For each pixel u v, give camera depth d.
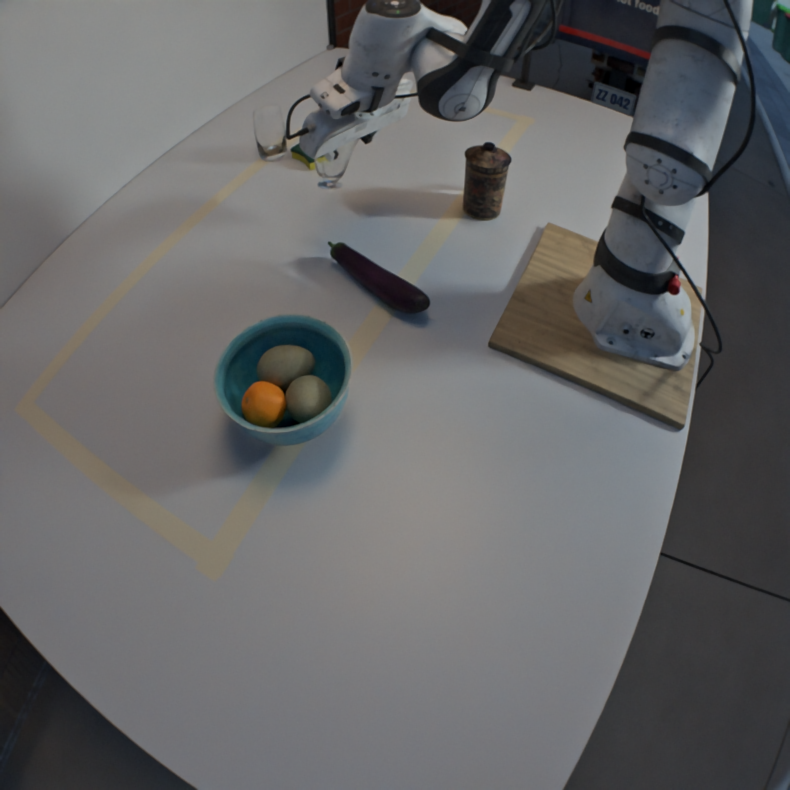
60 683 1.052
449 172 1.042
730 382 1.602
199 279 0.874
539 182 1.030
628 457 0.678
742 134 2.818
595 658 0.530
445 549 0.616
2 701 0.976
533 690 0.514
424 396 0.737
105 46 0.795
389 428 0.709
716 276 1.904
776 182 2.464
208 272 0.883
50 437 0.698
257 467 0.678
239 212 0.978
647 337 0.740
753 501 1.349
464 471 0.674
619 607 0.564
